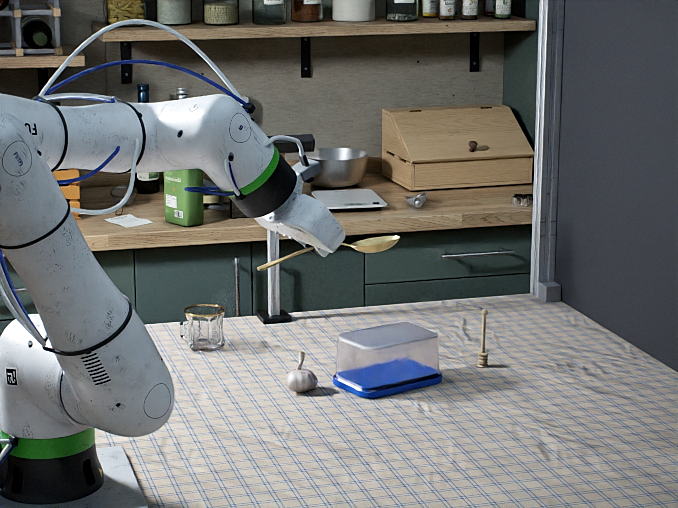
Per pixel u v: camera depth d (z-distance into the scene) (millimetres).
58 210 1852
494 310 3160
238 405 2584
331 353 2870
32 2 4102
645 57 2796
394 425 2489
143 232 3697
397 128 4245
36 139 2027
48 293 1894
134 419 2006
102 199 4083
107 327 1935
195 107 2146
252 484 2244
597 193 3027
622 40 2879
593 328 3033
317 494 2208
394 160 4289
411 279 3957
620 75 2897
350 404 2589
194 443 2409
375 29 4114
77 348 1936
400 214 3899
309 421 2507
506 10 4259
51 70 4157
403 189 4218
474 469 2302
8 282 2010
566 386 2683
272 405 2584
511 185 4274
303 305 3893
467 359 2834
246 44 4285
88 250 1916
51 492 2142
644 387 2678
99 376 1958
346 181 4198
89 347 1935
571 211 3151
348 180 4199
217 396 2629
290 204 2266
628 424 2495
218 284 3819
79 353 1936
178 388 2671
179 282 3790
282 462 2330
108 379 1962
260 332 3005
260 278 3845
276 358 2840
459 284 3997
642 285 2868
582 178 3089
